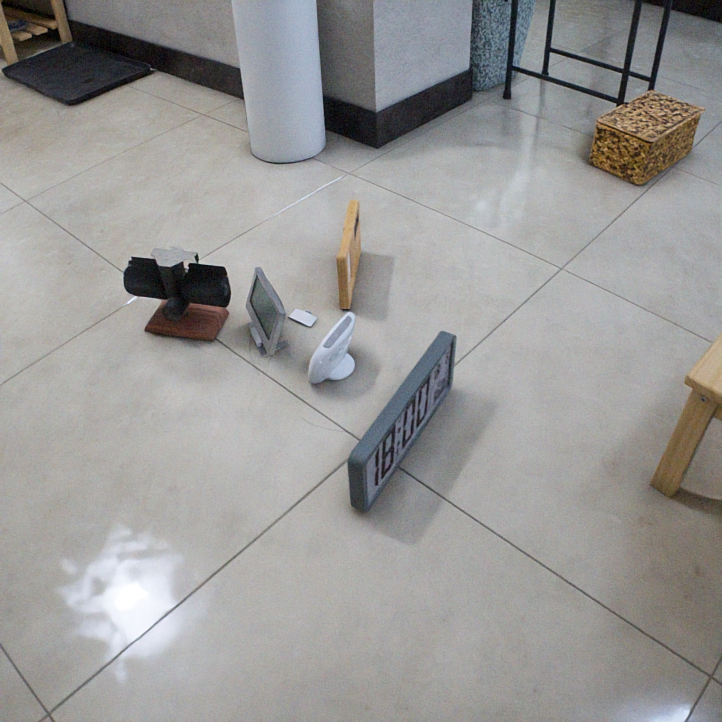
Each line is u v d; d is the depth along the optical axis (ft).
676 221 4.964
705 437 3.506
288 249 4.828
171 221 5.167
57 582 3.042
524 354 4.007
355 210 4.384
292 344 4.138
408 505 3.308
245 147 5.977
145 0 6.975
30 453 3.601
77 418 3.774
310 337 4.175
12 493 3.411
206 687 2.690
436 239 4.850
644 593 2.901
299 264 4.698
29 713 2.596
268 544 3.179
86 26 8.099
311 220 5.079
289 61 5.099
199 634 2.861
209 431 3.681
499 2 5.969
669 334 4.084
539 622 2.842
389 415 3.171
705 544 3.052
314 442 3.605
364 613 2.916
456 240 4.835
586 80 6.907
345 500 3.342
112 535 3.226
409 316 4.277
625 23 8.341
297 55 5.096
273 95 5.282
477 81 6.602
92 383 3.968
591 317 4.217
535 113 6.312
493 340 4.100
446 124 6.159
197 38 6.732
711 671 2.619
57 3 8.107
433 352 3.451
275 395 3.850
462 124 6.154
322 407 3.776
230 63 6.597
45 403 3.865
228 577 3.059
